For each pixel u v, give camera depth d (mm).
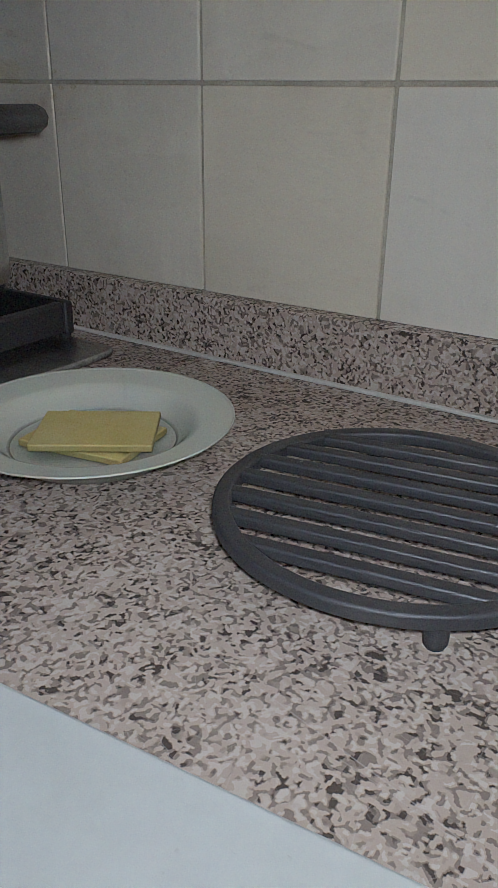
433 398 526
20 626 308
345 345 550
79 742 242
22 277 711
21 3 624
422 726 261
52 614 315
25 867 203
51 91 638
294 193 546
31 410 487
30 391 497
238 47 533
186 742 254
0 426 460
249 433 485
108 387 512
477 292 499
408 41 471
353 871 203
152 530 376
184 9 546
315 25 499
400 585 310
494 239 482
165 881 200
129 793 224
